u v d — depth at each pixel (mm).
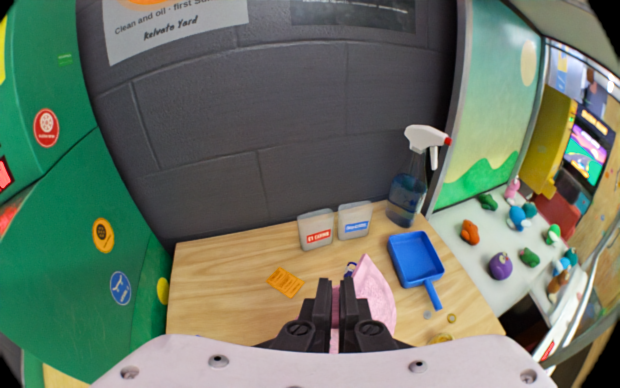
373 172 611
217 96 395
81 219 233
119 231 342
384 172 622
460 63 365
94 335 171
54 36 111
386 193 678
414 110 518
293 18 334
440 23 372
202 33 311
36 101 119
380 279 145
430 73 459
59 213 181
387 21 363
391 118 518
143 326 312
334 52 394
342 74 427
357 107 482
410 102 501
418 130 433
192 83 365
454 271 438
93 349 152
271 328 386
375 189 654
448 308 367
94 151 288
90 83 276
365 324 71
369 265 143
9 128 82
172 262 555
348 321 73
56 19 95
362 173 603
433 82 476
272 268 508
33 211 124
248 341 362
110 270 279
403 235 518
